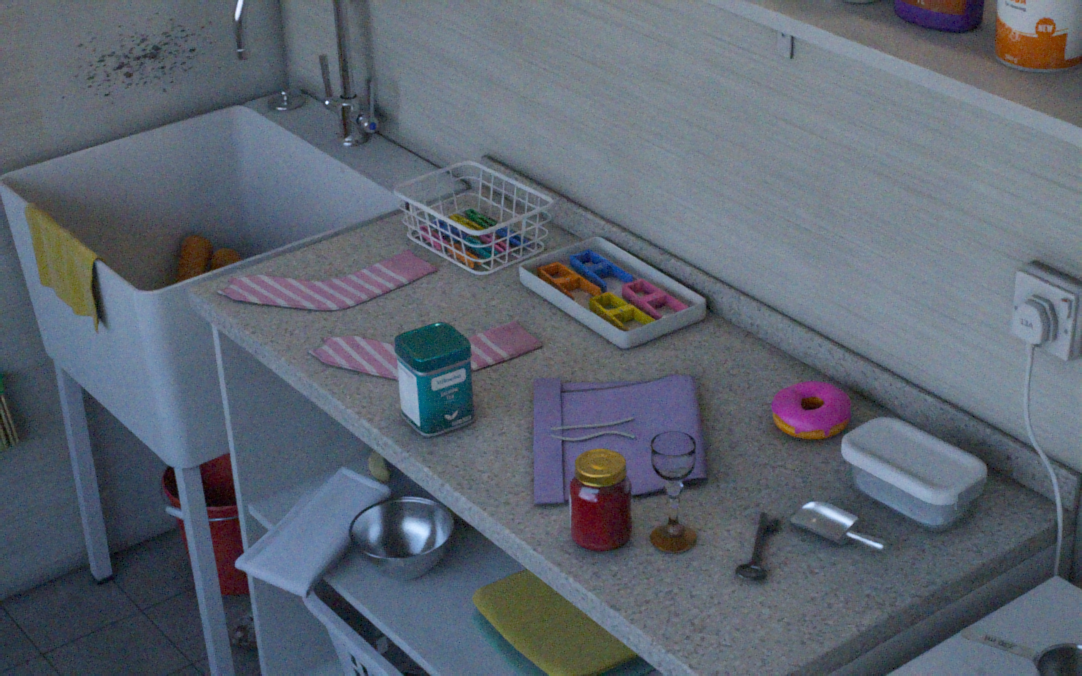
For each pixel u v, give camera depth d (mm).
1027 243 2176
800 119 2420
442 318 2701
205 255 3446
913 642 2141
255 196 3516
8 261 3333
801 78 2392
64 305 3158
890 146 2304
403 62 3178
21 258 3255
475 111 3046
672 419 2424
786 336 2570
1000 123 2147
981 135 2177
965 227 2247
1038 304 2127
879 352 2448
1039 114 1805
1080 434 2210
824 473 2333
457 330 2433
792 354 2573
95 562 3610
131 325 2914
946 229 2274
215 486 3685
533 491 2320
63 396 3417
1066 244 2129
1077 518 2260
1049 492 2264
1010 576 2215
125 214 3386
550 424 2422
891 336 2419
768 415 2451
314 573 2806
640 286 2735
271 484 3033
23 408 3469
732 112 2525
